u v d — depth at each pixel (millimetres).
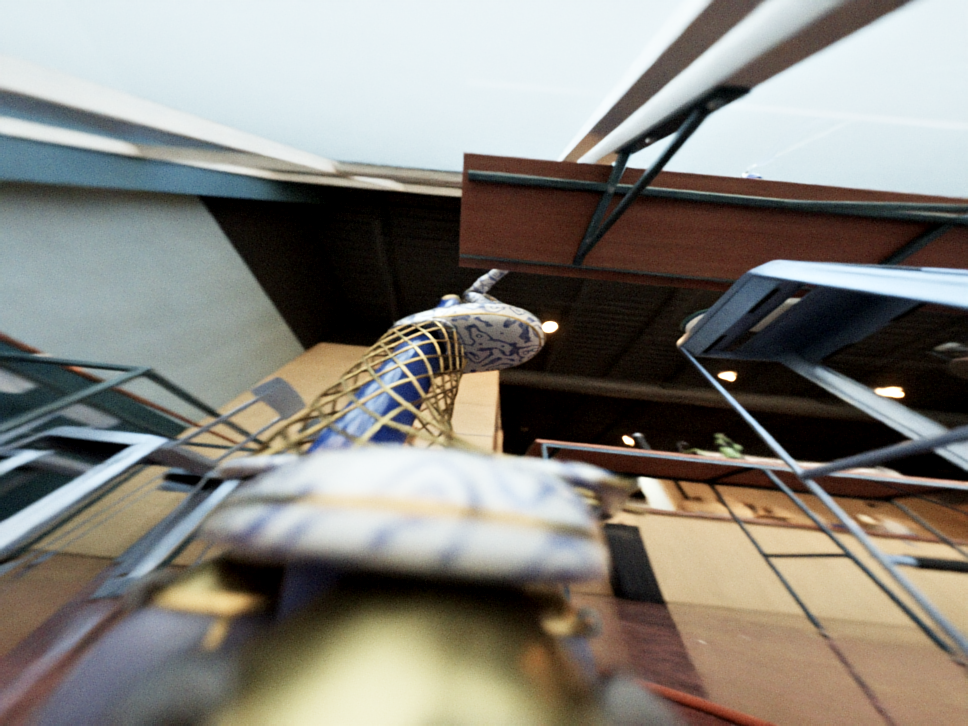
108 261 1627
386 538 110
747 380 5054
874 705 502
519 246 705
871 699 532
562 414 6843
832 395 5246
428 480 133
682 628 1131
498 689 76
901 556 282
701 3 200
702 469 1955
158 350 1955
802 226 610
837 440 6776
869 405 479
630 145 472
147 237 1785
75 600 629
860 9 171
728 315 503
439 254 3557
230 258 2355
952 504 8104
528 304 4107
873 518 5338
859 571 2948
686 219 619
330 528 115
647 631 985
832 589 2770
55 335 1477
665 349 4604
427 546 108
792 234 625
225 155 1459
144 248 1779
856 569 2964
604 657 620
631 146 477
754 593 2681
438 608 97
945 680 737
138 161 1498
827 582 2825
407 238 3383
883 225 595
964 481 6491
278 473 173
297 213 3010
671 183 565
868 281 314
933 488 1868
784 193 563
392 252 3514
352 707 68
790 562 2972
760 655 799
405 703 69
